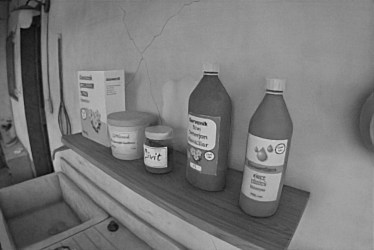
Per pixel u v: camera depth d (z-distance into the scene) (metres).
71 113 1.142
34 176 2.491
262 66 0.439
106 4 0.763
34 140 2.284
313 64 0.370
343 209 0.365
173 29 0.575
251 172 0.336
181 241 0.718
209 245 0.632
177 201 0.395
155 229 0.790
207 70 0.396
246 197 0.350
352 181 0.349
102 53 0.828
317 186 0.400
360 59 0.310
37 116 2.275
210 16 0.495
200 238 0.652
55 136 1.433
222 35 0.485
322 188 0.393
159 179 0.475
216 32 0.494
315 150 0.394
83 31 0.913
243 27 0.448
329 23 0.333
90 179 1.130
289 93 0.412
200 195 0.416
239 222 0.334
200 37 0.525
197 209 0.372
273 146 0.308
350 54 0.320
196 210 0.369
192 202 0.393
